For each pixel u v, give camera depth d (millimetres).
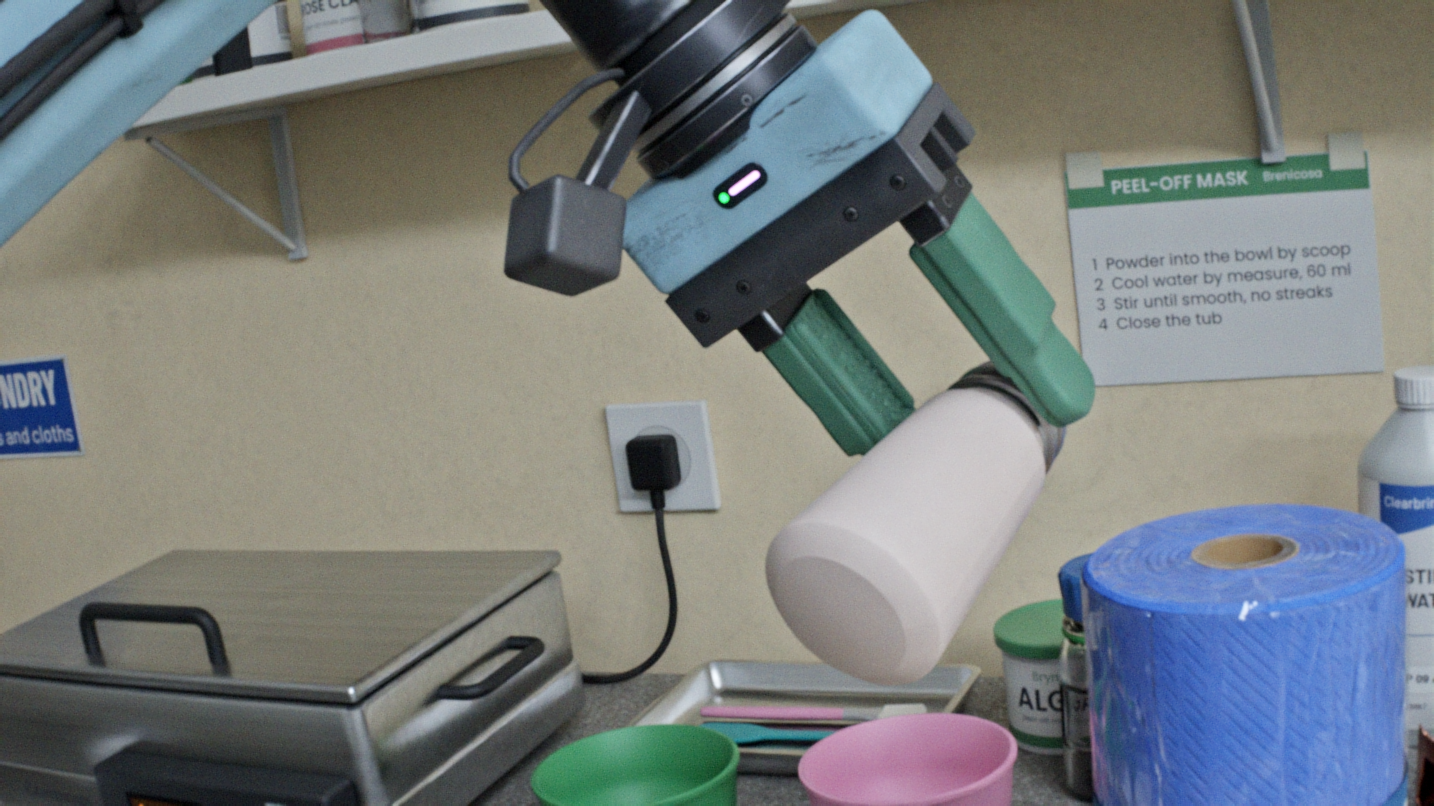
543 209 418
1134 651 566
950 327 1155
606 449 1282
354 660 988
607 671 1330
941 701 1150
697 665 1232
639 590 1301
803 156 462
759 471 1237
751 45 461
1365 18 995
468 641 1060
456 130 1266
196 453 1447
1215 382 1092
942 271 476
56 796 1079
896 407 527
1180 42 1047
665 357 1244
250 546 1447
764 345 509
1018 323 477
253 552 1283
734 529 1256
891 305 1168
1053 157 1099
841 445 520
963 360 1157
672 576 1257
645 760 1019
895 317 1168
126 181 1408
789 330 506
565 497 1306
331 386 1369
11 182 329
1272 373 1073
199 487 1455
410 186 1294
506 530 1335
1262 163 1043
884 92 457
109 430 1485
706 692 1222
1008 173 1113
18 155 329
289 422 1396
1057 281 1118
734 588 1268
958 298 480
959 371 1160
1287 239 1048
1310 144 1030
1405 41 988
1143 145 1073
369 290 1332
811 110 454
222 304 1395
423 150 1282
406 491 1364
